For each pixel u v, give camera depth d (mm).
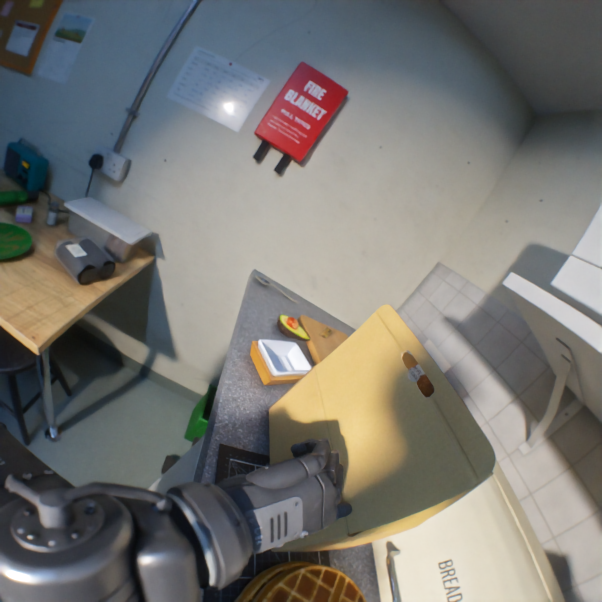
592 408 185
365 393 238
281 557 195
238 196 798
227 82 624
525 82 434
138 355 1169
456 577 135
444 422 149
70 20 469
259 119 679
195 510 92
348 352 301
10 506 52
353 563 214
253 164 747
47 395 558
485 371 477
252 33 542
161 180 782
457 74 520
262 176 763
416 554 190
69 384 935
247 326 580
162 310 1028
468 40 446
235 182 777
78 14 461
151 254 898
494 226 634
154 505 90
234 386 406
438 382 173
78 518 61
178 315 1033
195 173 769
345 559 217
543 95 411
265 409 400
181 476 347
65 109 648
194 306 1006
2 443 107
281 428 333
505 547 138
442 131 628
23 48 485
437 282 799
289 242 860
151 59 583
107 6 463
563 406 257
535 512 195
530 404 328
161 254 910
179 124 693
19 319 383
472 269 671
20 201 611
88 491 71
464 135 618
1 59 488
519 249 514
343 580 163
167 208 828
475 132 604
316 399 301
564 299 164
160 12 497
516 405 358
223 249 887
